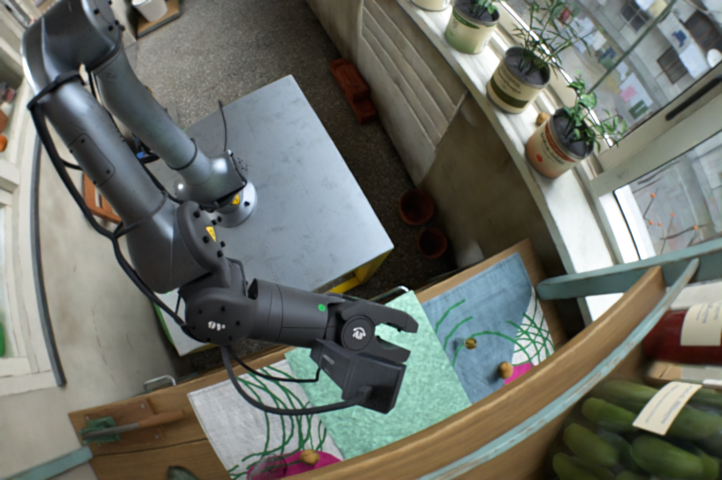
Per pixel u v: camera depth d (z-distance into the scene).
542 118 0.525
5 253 0.505
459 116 0.876
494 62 0.585
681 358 0.169
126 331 0.955
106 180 0.176
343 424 0.512
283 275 0.556
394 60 1.102
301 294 0.331
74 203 0.869
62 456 0.372
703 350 0.140
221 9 1.835
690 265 0.193
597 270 0.403
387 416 0.516
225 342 0.286
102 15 0.143
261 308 0.293
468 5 0.518
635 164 0.376
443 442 0.218
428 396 0.524
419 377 0.532
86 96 0.145
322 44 1.726
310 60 1.696
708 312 0.147
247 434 0.506
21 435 0.308
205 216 0.265
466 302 0.565
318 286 0.552
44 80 0.119
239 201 0.553
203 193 0.453
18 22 0.467
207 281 0.266
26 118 0.633
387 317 0.358
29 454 0.299
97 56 0.165
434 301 0.566
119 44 0.176
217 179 0.451
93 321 0.789
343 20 1.381
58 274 0.689
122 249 1.135
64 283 0.707
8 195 0.553
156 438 0.479
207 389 0.524
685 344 0.163
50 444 0.381
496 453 0.160
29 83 0.118
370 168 1.543
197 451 0.494
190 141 0.370
